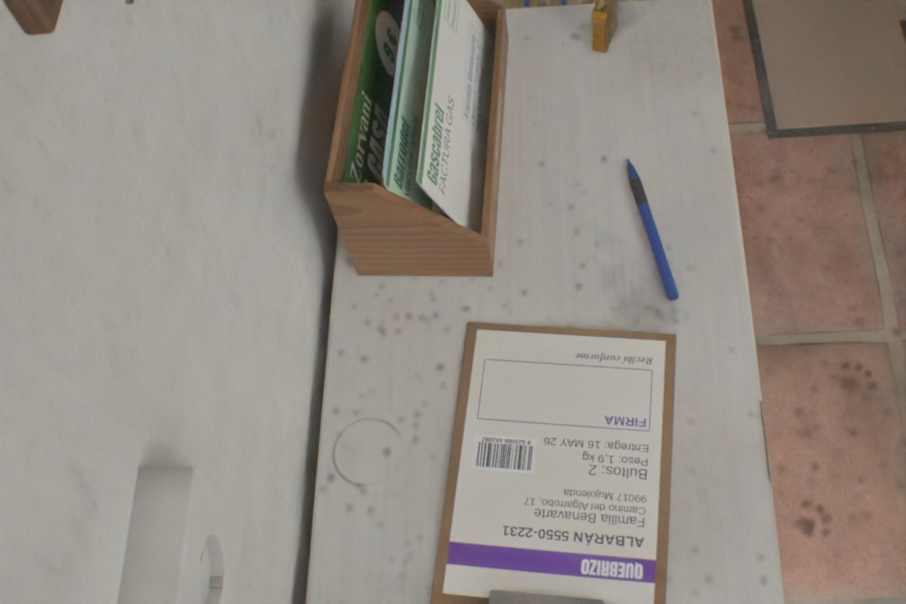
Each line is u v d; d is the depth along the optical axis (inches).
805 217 70.56
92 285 18.97
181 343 23.17
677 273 34.22
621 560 29.88
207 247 25.06
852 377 64.80
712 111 37.12
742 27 78.94
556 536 30.43
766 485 30.56
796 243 69.70
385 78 36.19
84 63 18.92
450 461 31.91
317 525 31.55
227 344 26.22
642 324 33.49
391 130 32.64
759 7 79.28
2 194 16.00
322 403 35.55
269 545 28.93
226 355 26.11
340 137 32.17
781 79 75.83
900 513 60.47
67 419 17.80
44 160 17.36
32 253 16.86
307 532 32.93
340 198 31.44
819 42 77.06
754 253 69.71
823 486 61.78
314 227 35.41
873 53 76.03
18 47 16.60
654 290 34.02
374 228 32.79
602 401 32.26
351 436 32.81
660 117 37.25
